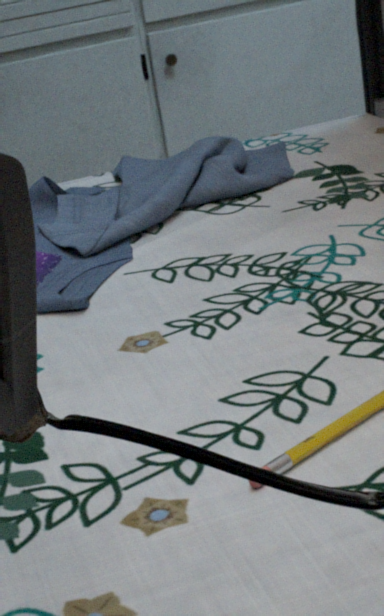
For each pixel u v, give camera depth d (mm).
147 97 2629
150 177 994
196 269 807
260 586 454
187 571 471
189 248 852
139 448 575
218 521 502
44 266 848
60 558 494
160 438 298
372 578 448
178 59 2603
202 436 577
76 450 584
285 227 863
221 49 2630
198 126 2673
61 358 697
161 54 2586
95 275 819
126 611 452
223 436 574
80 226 921
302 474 528
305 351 652
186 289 773
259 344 671
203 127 2678
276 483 290
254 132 2726
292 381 619
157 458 563
